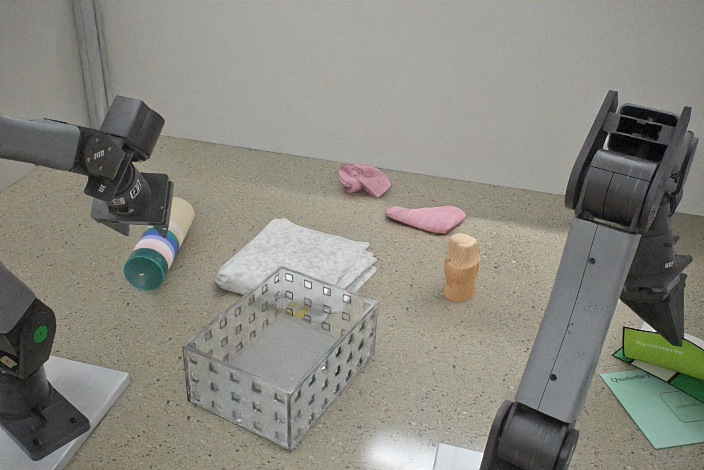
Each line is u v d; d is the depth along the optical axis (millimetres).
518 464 720
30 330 829
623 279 688
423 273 1229
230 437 895
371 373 1007
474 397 973
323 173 1550
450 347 1062
